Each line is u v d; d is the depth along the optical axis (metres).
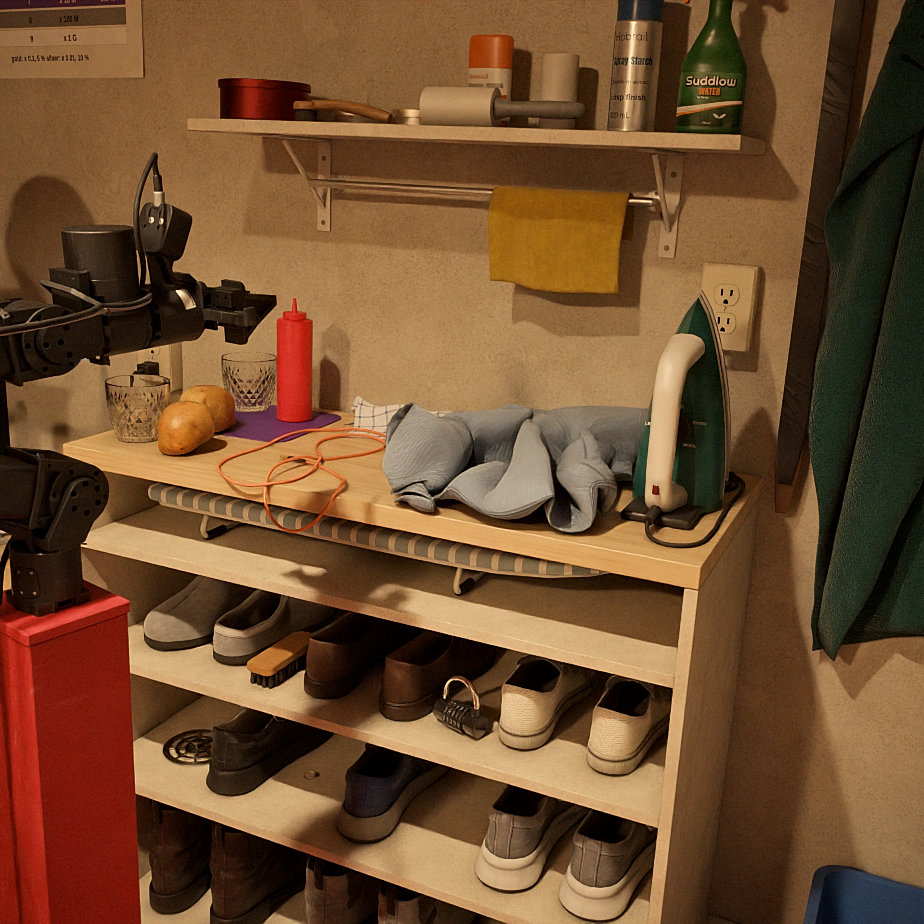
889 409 1.313
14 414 2.086
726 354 1.476
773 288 1.429
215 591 1.634
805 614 1.513
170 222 0.964
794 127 1.372
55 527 0.917
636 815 1.234
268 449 1.499
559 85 1.404
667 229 1.457
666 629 1.292
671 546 1.178
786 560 1.507
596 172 1.494
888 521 1.346
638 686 1.488
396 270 1.661
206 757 1.658
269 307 1.076
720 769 1.545
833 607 1.430
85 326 0.902
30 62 1.869
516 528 1.219
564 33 1.468
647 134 1.267
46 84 1.866
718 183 1.428
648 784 1.285
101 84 1.816
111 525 1.560
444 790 1.603
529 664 1.479
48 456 0.953
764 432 1.478
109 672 0.980
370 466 1.439
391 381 1.711
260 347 1.803
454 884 1.395
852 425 1.361
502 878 1.379
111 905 1.039
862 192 1.308
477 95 1.376
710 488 1.296
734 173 1.416
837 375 1.345
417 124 1.488
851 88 1.296
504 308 1.599
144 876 1.773
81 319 0.845
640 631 1.283
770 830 1.613
